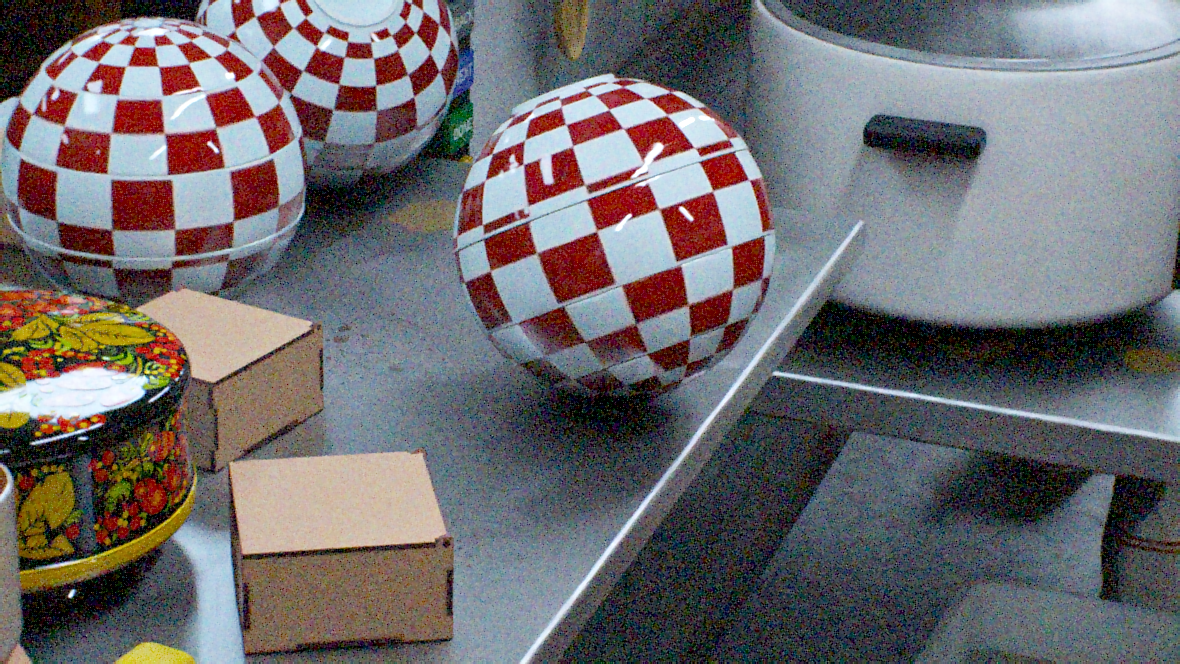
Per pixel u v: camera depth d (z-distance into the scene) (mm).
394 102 1751
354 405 1510
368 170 1785
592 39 2326
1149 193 2026
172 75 1528
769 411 2029
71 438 1222
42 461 1217
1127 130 1989
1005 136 1968
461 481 1422
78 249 1533
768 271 1479
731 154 1460
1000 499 3245
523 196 1431
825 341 2074
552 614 1288
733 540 3110
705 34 2585
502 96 2131
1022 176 1980
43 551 1235
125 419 1242
